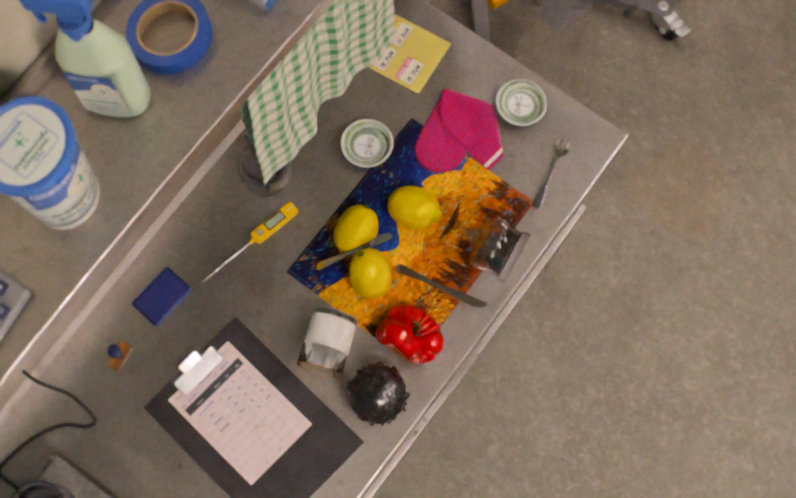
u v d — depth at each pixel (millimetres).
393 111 2017
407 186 1909
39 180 1145
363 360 1876
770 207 2862
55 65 1357
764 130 2931
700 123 2936
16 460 1820
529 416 2695
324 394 1858
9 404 1841
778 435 2676
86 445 1829
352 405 1794
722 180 2885
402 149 1991
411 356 1819
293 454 1824
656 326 2764
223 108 1353
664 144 2916
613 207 2861
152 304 1895
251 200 1964
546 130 2005
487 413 2698
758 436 2676
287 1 1399
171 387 1858
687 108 2950
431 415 1995
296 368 1872
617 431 2683
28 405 1849
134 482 1811
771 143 2919
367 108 2018
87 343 1884
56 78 1367
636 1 2940
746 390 2712
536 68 2984
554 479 2648
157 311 1891
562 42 3009
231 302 1907
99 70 1219
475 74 2040
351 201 1961
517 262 1929
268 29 1386
